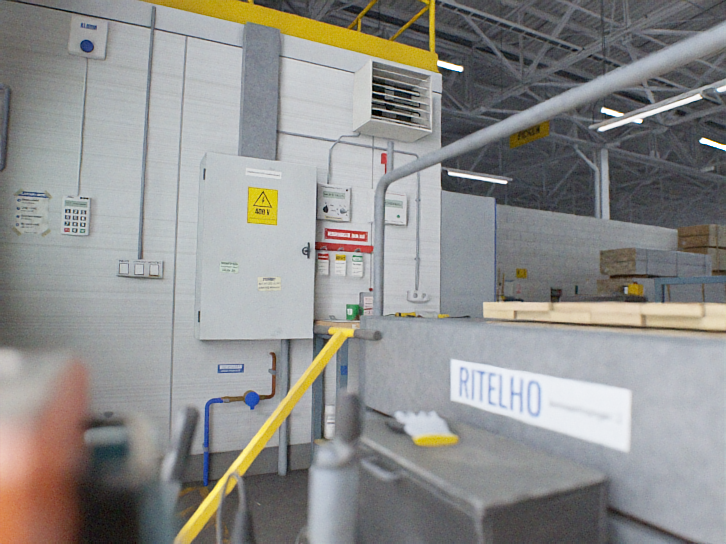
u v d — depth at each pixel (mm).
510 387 1082
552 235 12779
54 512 162
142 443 271
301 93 3098
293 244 2811
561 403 955
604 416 867
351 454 586
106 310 2580
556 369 971
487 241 3694
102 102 2603
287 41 3069
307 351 3055
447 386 1288
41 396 208
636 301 1315
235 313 2656
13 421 164
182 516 2285
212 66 2863
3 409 181
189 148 2793
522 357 1054
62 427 199
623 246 13998
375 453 961
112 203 2611
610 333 870
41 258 2457
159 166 2720
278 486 2713
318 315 3095
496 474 795
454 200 3576
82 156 2554
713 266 13817
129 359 2620
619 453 837
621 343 845
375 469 877
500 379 1111
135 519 318
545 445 986
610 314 1099
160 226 2713
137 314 2646
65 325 2494
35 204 2451
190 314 2765
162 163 2728
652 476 780
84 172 2556
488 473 799
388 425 1083
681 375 748
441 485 758
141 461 243
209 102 2850
